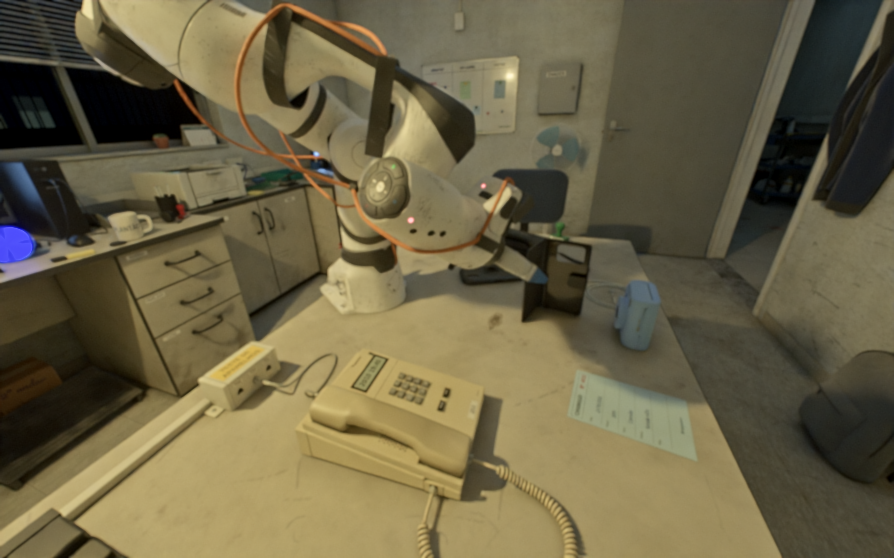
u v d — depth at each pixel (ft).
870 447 3.361
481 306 2.411
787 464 3.737
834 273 4.804
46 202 4.042
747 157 7.971
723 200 8.465
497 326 2.172
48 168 4.023
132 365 4.972
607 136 8.745
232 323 5.481
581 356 1.876
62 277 4.619
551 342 2.001
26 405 4.360
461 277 2.801
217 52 1.127
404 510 1.161
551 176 5.469
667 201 8.805
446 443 1.203
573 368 1.789
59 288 4.742
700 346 5.665
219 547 1.075
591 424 1.459
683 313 6.612
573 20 8.493
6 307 4.297
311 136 2.038
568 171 9.919
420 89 1.248
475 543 1.064
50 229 4.205
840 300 4.651
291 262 7.635
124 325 4.544
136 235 4.129
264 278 6.965
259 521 1.143
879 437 3.307
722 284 7.671
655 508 1.143
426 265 3.126
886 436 3.273
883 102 4.064
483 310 2.359
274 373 1.810
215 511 1.177
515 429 1.449
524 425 1.467
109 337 4.863
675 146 8.286
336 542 1.078
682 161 8.351
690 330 6.089
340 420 1.254
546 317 2.253
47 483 3.794
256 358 1.706
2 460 3.794
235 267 6.296
